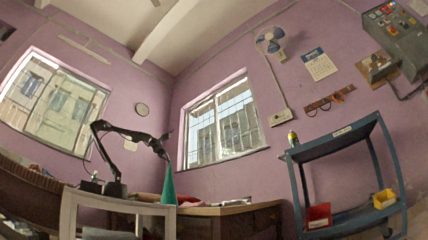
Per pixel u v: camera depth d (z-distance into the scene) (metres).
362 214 0.417
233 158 1.570
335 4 1.188
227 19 2.443
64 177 1.263
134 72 2.744
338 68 1.067
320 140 0.672
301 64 1.394
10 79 0.927
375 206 0.387
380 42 0.696
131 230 1.583
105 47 2.355
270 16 1.985
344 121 0.921
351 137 0.678
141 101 2.638
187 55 3.133
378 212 0.297
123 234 0.621
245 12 2.306
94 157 1.676
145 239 1.350
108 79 2.254
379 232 0.367
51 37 1.511
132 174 1.999
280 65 1.595
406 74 0.477
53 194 0.840
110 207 0.438
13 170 0.568
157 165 2.381
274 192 1.143
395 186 0.424
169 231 0.536
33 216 0.575
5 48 0.766
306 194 0.895
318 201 0.853
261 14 2.207
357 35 0.938
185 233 0.609
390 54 0.617
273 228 0.996
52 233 0.643
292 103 1.341
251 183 1.333
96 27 2.282
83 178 1.452
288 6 1.776
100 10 2.005
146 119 2.579
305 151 0.791
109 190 0.601
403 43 0.415
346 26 1.050
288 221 0.943
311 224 0.559
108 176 1.721
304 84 1.305
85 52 2.013
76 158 1.479
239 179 1.442
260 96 1.654
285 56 1.509
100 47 2.293
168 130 2.835
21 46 1.025
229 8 2.256
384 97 0.672
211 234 0.522
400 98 0.542
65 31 1.748
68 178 1.299
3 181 0.442
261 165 1.340
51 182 0.856
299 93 1.318
